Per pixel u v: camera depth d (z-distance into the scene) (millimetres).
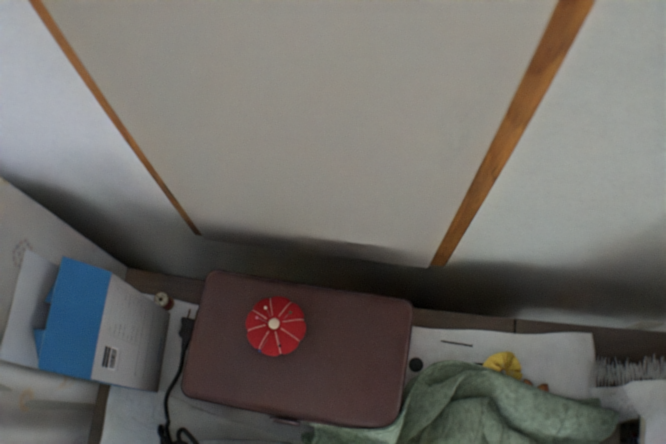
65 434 789
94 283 574
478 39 338
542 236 730
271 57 390
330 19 342
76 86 524
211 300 708
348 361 673
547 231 710
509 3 302
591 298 992
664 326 1147
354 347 680
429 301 1172
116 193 811
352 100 429
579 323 1205
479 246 803
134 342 669
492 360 758
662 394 560
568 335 778
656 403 558
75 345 540
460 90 394
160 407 752
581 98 428
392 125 456
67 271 549
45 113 588
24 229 674
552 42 349
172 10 351
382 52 367
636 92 405
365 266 984
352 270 1021
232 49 386
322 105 442
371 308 699
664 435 525
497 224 713
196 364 675
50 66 492
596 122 456
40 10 384
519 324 791
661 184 538
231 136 515
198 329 693
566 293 980
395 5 321
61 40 421
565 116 457
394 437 659
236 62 401
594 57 378
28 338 540
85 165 722
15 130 642
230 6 341
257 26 358
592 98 425
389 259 810
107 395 764
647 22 331
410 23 335
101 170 731
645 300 961
